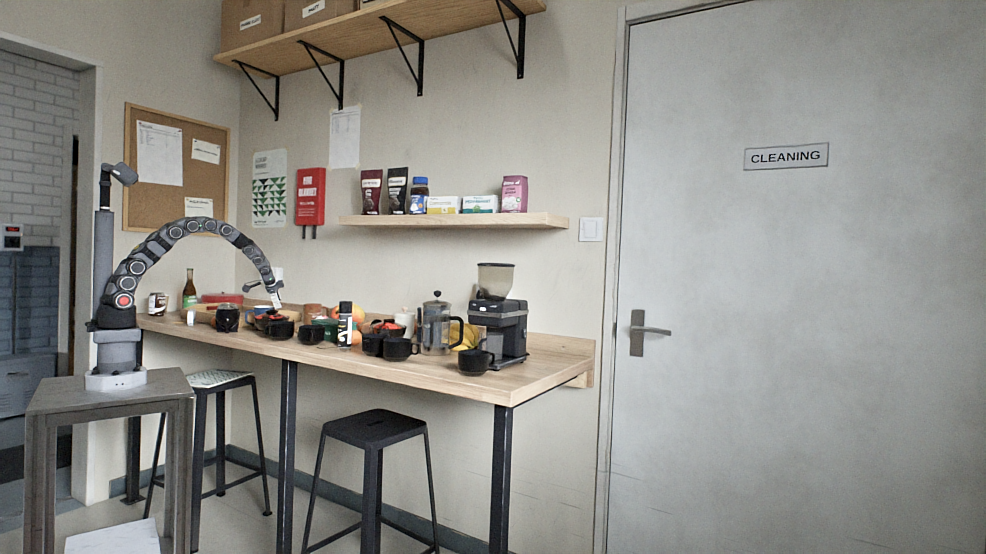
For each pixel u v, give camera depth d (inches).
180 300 104.89
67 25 86.79
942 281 51.27
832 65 56.13
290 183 104.65
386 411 73.20
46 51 84.44
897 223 53.15
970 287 50.17
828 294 56.29
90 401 56.09
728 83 61.62
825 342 56.43
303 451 102.38
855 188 55.03
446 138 83.76
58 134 146.81
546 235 74.23
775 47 59.02
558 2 73.30
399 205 83.46
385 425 67.16
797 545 57.79
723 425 61.85
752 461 60.20
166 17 100.17
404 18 78.30
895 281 53.23
